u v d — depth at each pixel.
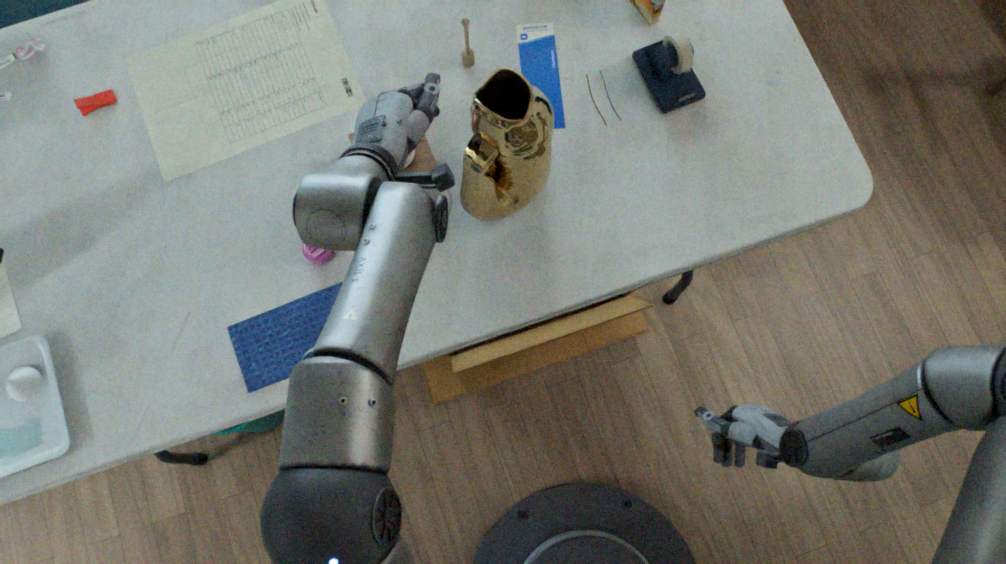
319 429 0.486
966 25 1.990
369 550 0.471
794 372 1.750
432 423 1.725
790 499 1.676
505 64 1.133
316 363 0.505
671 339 1.772
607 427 1.720
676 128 1.104
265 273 1.050
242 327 1.028
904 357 1.758
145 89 1.126
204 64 1.136
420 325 1.030
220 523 1.669
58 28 1.156
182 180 1.087
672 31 1.147
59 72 1.135
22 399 0.995
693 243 1.058
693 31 1.147
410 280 0.590
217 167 1.092
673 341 1.771
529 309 1.035
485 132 0.839
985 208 1.854
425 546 1.655
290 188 1.083
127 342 1.026
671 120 1.108
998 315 1.783
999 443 0.579
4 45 1.149
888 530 1.657
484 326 1.029
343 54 1.139
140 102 1.120
